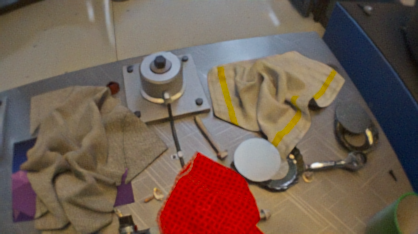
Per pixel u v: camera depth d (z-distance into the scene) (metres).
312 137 0.538
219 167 0.476
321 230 0.440
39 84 0.573
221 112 0.545
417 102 0.479
